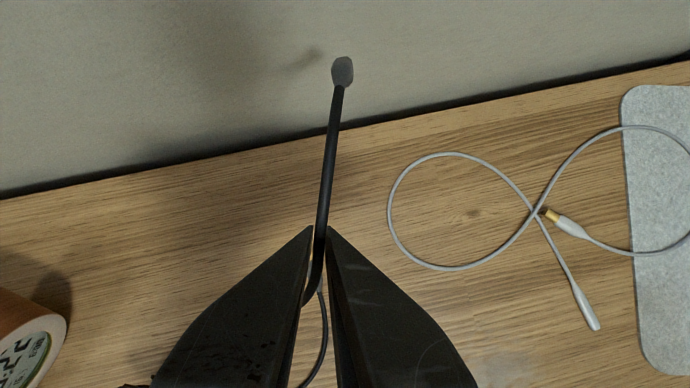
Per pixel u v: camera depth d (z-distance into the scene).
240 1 0.175
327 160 0.124
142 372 0.306
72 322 0.308
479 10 0.230
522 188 0.346
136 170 0.386
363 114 0.374
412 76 0.308
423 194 0.340
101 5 0.158
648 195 0.348
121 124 0.273
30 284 0.310
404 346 0.079
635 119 0.358
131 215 0.322
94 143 0.296
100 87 0.219
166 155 0.361
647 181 0.350
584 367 0.327
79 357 0.305
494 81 0.366
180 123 0.295
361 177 0.338
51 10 0.155
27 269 0.311
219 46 0.206
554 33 0.288
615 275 0.340
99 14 0.163
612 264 0.341
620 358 0.330
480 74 0.338
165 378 0.066
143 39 0.186
